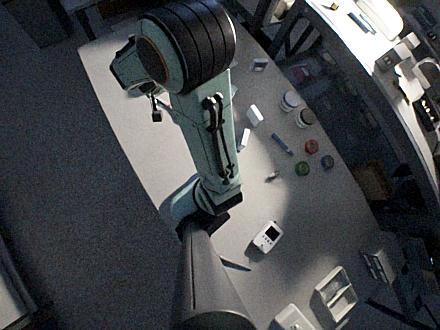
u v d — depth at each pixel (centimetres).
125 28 74.5
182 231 43.8
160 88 43.9
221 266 16.1
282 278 63.7
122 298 114.7
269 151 73.3
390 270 60.4
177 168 65.8
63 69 141.7
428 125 58.1
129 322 111.2
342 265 68.8
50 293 103.6
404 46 54.8
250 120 74.6
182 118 18.6
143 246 126.3
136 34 11.5
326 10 62.8
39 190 118.7
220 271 14.2
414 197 104.1
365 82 62.0
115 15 140.3
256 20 78.9
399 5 143.1
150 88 39.5
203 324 7.7
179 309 9.0
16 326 64.2
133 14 143.8
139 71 19.6
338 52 64.7
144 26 10.3
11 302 76.8
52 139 128.5
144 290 119.2
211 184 27.3
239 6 83.1
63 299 104.9
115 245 122.6
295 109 80.0
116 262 120.0
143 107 68.2
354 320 139.1
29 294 90.0
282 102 75.6
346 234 72.0
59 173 124.8
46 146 126.4
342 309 64.2
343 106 109.6
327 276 66.1
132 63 19.5
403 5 149.0
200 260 15.9
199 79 13.3
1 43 133.3
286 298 62.2
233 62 78.6
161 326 114.7
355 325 138.1
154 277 122.7
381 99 59.7
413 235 97.7
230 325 7.9
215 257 18.1
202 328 7.6
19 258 103.7
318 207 72.2
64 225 117.9
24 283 100.0
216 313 7.9
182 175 65.6
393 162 109.4
